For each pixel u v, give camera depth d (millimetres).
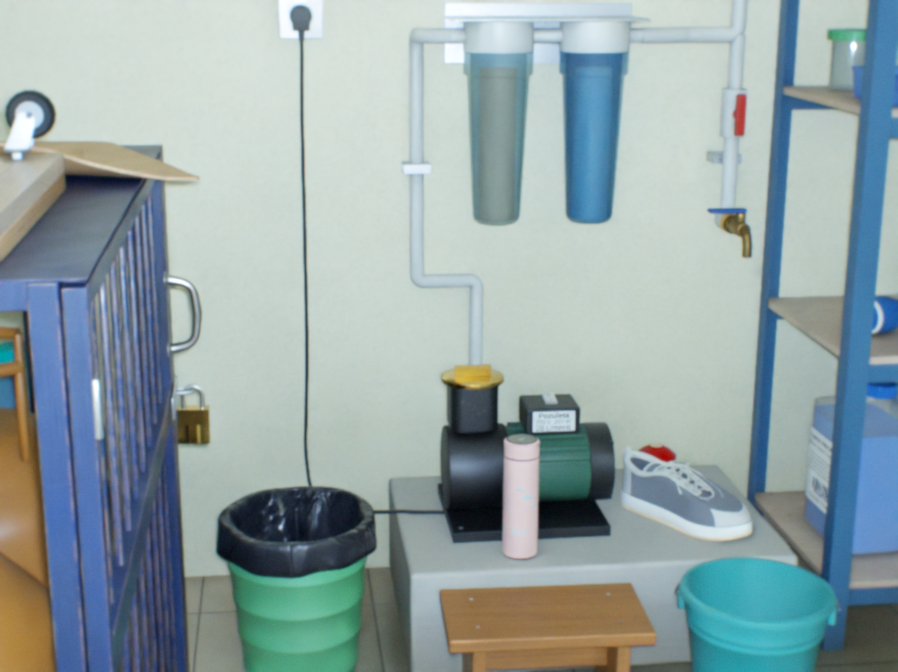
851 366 2122
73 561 1136
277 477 2483
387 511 2342
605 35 2208
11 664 1287
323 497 2212
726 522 2214
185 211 2335
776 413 2570
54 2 2220
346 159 2345
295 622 2061
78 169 1506
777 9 2368
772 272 2487
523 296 2449
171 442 1881
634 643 1971
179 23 2252
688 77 2380
